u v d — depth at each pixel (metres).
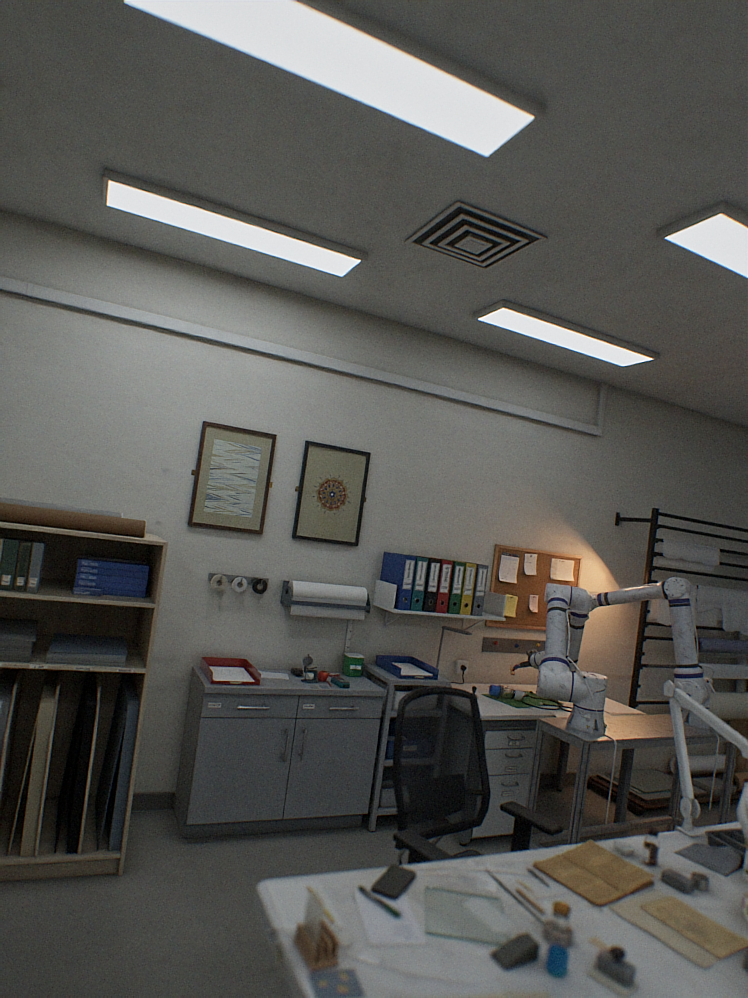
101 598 2.756
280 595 3.705
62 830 2.880
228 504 3.559
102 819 2.799
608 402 4.755
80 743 2.759
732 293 2.927
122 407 3.325
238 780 3.213
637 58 1.631
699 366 4.030
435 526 4.137
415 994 1.248
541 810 4.130
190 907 2.610
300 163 2.355
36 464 3.157
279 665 3.709
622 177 2.166
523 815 2.379
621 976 1.342
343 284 3.497
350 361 3.868
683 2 1.438
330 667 3.844
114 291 3.297
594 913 1.627
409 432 4.046
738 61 1.585
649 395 4.876
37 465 3.159
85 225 3.140
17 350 3.111
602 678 3.298
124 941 2.338
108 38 1.808
